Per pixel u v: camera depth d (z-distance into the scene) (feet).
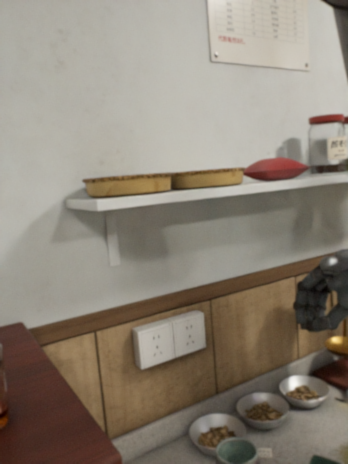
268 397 3.502
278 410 3.404
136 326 2.971
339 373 3.862
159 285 3.063
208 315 3.315
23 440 1.329
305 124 3.764
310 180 2.999
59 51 2.549
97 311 2.810
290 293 3.810
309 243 3.917
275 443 3.037
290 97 3.637
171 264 3.106
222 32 3.175
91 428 1.365
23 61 2.442
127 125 2.828
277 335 3.760
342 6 1.375
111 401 2.910
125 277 2.908
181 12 2.986
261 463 2.842
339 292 3.206
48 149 2.558
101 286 2.817
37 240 2.565
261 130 3.485
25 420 1.442
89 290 2.772
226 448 2.476
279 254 3.713
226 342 3.439
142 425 3.062
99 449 1.255
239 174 2.708
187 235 3.163
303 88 3.715
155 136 2.950
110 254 2.816
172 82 2.991
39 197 2.551
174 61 2.986
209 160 3.220
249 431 3.200
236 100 3.317
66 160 2.623
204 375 3.341
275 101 3.545
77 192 2.677
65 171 2.625
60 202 2.623
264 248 3.608
